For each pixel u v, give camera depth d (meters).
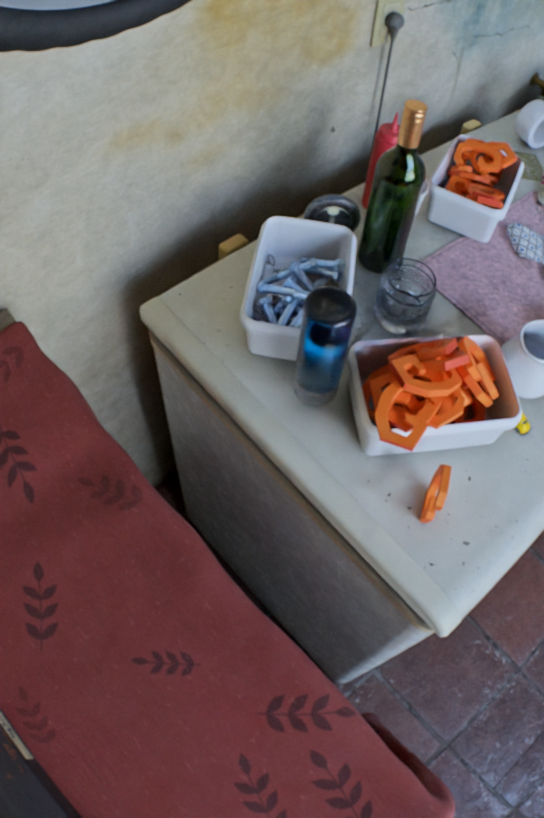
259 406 0.857
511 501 0.809
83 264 0.948
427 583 0.748
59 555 0.696
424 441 0.803
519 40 1.293
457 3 1.034
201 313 0.932
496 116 1.530
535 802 1.342
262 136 1.009
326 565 0.944
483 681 1.522
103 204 0.883
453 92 1.296
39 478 0.746
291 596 1.259
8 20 0.436
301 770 0.593
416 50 1.085
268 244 0.966
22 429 0.772
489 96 1.419
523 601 1.636
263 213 1.185
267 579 1.342
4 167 0.705
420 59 1.117
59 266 0.913
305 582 1.103
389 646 0.943
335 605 1.039
